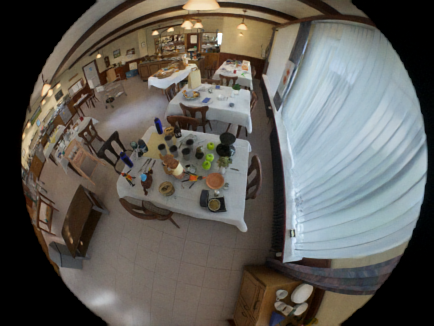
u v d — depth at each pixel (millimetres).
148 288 815
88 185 1462
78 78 2241
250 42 3397
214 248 1346
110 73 2204
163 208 1144
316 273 443
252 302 560
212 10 1706
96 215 1111
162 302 714
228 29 3027
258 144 2419
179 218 1524
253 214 1655
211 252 1310
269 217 1639
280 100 1911
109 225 1216
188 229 1455
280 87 1832
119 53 3411
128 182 976
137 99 3143
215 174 1120
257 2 858
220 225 1535
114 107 2909
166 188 921
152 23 2025
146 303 613
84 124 1404
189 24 1601
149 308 560
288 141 1709
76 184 1370
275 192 1629
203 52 4162
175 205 934
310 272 502
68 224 610
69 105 2211
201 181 1082
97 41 1079
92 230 947
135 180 1000
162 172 1086
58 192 1025
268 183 1957
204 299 872
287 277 681
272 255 1309
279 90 1879
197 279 1060
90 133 1465
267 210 1700
